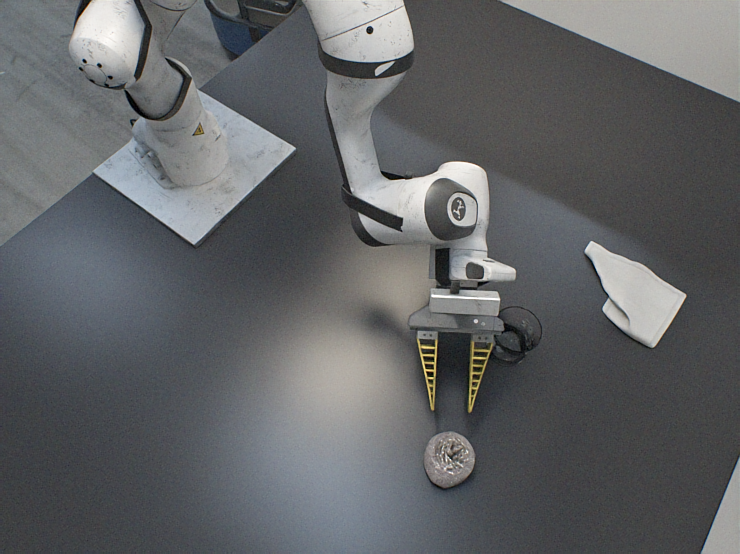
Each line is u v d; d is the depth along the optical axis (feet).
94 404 2.950
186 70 3.085
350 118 2.284
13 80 7.684
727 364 3.027
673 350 3.069
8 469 2.791
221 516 2.672
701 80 4.056
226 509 2.687
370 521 2.654
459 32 4.413
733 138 3.832
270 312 3.208
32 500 2.718
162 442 2.848
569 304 3.215
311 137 3.876
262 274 3.334
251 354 3.081
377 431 2.865
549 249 3.402
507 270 2.492
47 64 7.840
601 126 3.900
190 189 3.590
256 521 2.660
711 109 3.969
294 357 3.070
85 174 6.847
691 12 3.763
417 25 4.461
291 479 2.752
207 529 2.645
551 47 4.314
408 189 2.387
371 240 2.603
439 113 3.978
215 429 2.878
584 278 3.299
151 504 2.702
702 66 3.979
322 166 3.746
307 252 3.408
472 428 2.868
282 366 3.044
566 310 3.196
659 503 2.683
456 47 4.326
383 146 3.829
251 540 2.619
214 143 3.528
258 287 3.290
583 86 4.099
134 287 3.298
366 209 2.496
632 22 4.057
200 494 2.722
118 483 2.752
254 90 4.112
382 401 2.942
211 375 3.023
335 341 3.114
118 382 3.009
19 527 2.659
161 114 3.095
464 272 2.518
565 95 4.055
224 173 3.654
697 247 3.399
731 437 2.835
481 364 2.670
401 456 2.802
